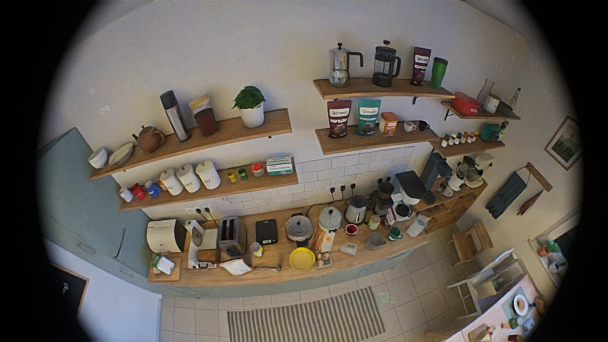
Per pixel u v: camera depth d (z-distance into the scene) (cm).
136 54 53.7
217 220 151.3
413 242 128.7
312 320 161.9
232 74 77.2
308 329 154.7
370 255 125.8
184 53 63.0
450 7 59.7
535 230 96.8
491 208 155.9
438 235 217.8
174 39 56.7
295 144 114.3
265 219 151.8
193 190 101.7
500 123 132.7
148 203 96.5
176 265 117.7
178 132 75.9
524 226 110.5
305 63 80.7
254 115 78.6
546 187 83.6
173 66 65.3
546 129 80.6
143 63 58.2
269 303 176.3
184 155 102.1
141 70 60.1
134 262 99.8
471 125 128.5
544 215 88.0
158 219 139.5
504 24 61.3
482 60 83.4
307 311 169.3
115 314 88.7
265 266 123.7
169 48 58.7
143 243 117.7
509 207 131.8
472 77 93.7
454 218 224.0
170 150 77.1
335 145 97.3
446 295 159.1
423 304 158.5
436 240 213.2
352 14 65.3
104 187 85.3
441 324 136.1
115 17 35.8
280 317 164.6
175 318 149.7
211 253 116.9
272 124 84.5
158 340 123.0
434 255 199.0
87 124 63.8
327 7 62.0
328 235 139.7
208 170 95.1
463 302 133.3
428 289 169.9
